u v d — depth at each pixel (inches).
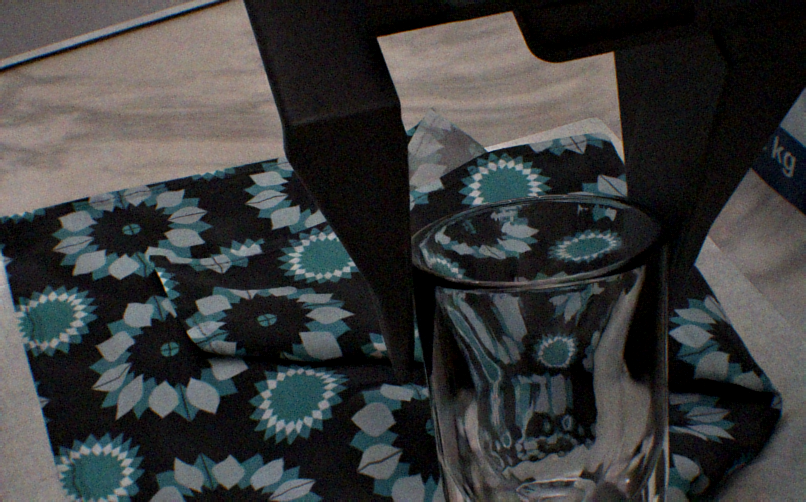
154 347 23.06
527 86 28.45
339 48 12.08
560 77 28.65
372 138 11.95
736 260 25.09
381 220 12.59
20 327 23.82
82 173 26.62
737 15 12.16
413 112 27.88
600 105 28.04
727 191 13.57
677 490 19.91
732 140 13.14
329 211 12.36
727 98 12.77
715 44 12.70
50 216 25.73
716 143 13.10
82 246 25.13
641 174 14.42
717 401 22.64
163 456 21.61
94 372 23.12
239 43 29.40
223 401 22.58
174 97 28.18
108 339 23.49
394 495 21.32
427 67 28.87
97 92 28.28
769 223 25.74
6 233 25.43
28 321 23.91
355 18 12.26
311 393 22.32
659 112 13.87
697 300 23.53
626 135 14.61
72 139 27.29
